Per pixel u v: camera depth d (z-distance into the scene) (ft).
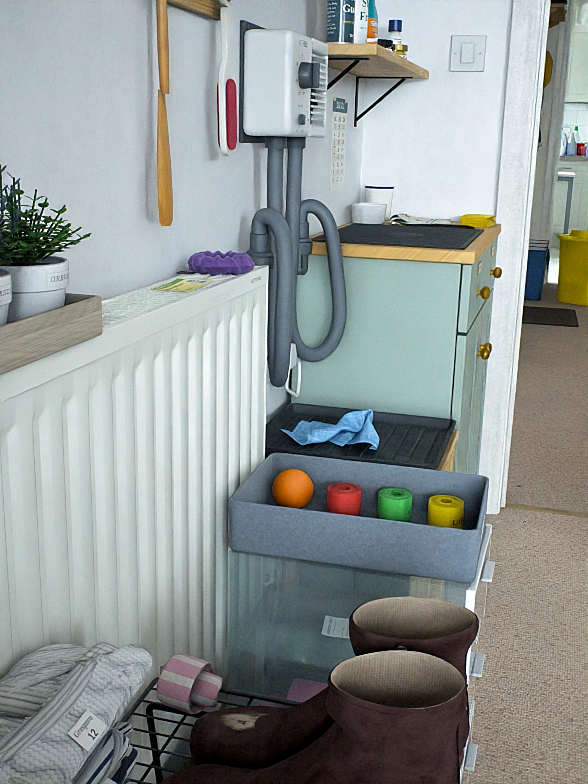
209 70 4.591
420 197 8.050
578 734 5.368
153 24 3.947
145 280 4.114
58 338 2.682
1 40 2.928
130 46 3.765
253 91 4.959
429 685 2.547
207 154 4.671
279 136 5.128
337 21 5.773
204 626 4.316
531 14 7.421
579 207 30.297
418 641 2.594
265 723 2.946
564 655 6.196
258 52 4.901
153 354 3.420
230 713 3.037
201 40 4.459
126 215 3.876
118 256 3.842
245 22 4.937
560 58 21.460
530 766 5.081
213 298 3.931
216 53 4.657
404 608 2.866
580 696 5.739
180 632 3.980
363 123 8.032
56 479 2.821
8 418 2.538
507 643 6.327
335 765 2.455
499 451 8.368
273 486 4.584
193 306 3.723
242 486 4.291
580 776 5.011
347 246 5.958
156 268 4.214
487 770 5.039
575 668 6.045
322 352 6.005
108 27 3.577
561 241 19.914
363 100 7.952
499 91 7.662
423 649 2.605
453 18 7.624
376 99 7.952
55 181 3.315
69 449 2.928
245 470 4.626
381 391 6.166
